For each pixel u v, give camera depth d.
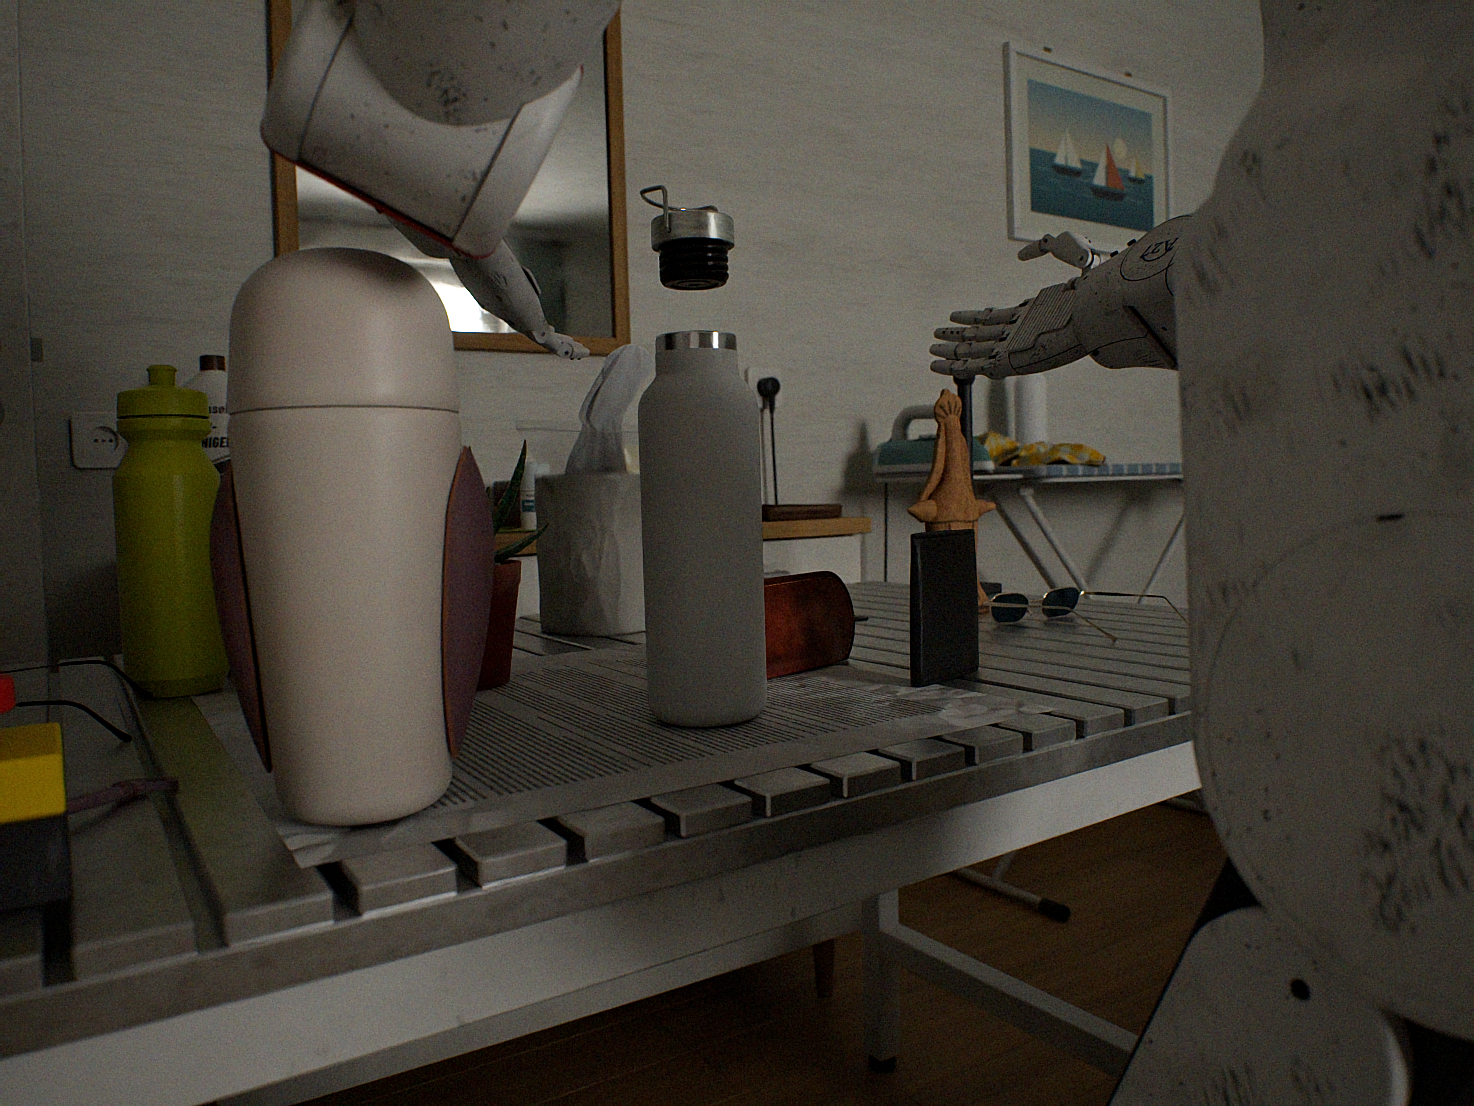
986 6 2.369
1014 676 0.740
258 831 0.439
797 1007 1.682
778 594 0.764
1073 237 0.832
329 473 0.409
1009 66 2.386
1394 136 0.270
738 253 2.031
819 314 2.140
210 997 0.347
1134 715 0.630
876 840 0.528
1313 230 0.292
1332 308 0.289
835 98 2.146
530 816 0.451
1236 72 2.901
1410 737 0.276
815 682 0.740
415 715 0.436
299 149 0.365
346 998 0.383
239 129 1.550
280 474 0.409
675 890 0.462
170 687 0.742
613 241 1.865
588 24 0.338
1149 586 2.366
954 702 0.658
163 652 0.738
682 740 0.581
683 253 0.601
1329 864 0.298
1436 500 0.267
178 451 0.747
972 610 0.757
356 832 0.434
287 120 0.350
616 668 0.823
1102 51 2.589
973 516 1.103
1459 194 0.257
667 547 0.599
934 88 2.291
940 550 0.722
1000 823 0.580
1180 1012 0.386
